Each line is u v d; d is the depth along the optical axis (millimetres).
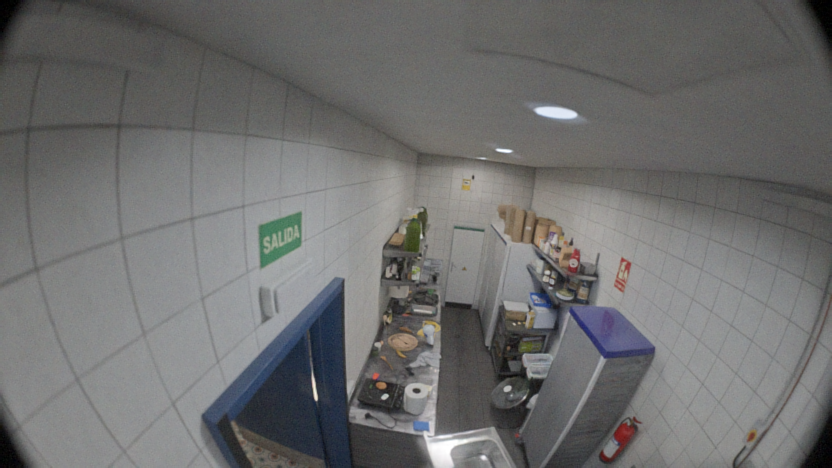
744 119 309
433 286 4516
